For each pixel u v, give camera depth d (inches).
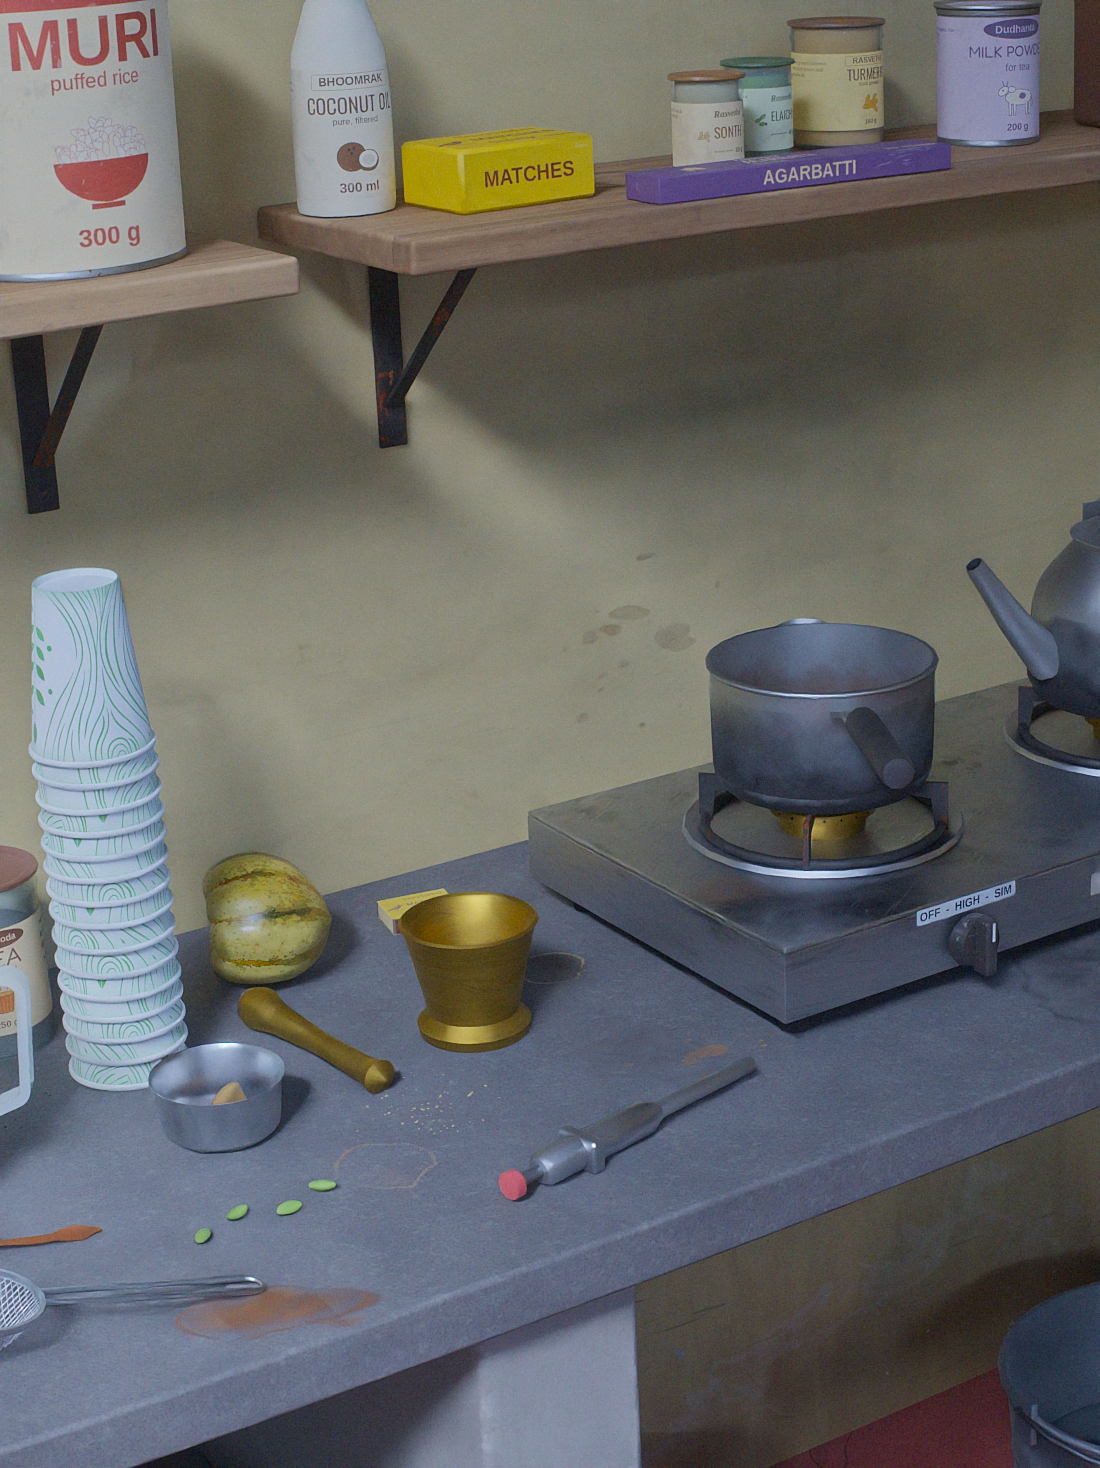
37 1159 62.85
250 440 72.59
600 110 75.76
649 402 79.48
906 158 71.25
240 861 70.99
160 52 60.88
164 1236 59.23
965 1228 97.29
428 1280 57.09
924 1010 68.77
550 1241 58.48
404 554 76.28
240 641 74.13
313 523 74.38
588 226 66.36
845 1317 95.10
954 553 87.80
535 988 71.05
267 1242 58.85
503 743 79.97
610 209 67.23
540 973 71.95
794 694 69.03
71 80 59.21
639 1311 89.45
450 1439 61.47
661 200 67.50
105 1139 63.73
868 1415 97.30
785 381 82.04
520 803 80.92
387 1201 60.44
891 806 74.52
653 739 83.04
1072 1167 99.65
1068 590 76.31
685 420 80.38
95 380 69.61
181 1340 55.07
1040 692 77.95
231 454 72.39
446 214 67.58
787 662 74.91
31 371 68.30
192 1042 68.67
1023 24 75.35
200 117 69.16
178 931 75.57
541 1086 65.62
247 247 63.95
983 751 78.48
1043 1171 98.80
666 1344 90.58
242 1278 57.07
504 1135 63.27
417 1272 57.42
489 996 67.11
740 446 81.78
